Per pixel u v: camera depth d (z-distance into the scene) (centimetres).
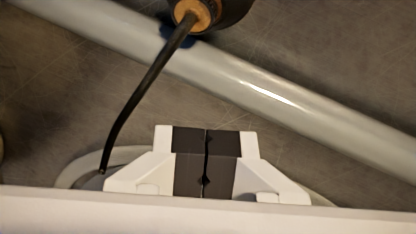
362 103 36.7
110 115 42.0
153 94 40.1
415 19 32.9
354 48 34.7
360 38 34.3
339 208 15.6
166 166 18.2
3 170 48.0
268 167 18.3
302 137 39.2
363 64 35.2
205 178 19.5
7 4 38.8
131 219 14.4
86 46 39.2
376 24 33.6
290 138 39.5
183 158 18.6
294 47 35.6
